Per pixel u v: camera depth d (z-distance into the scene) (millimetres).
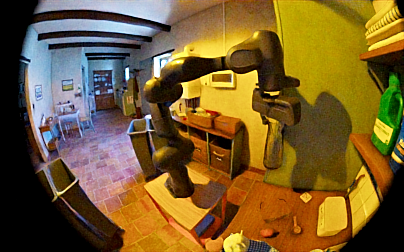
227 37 1587
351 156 248
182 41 2125
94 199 471
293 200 341
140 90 3579
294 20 381
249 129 1550
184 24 2059
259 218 293
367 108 215
